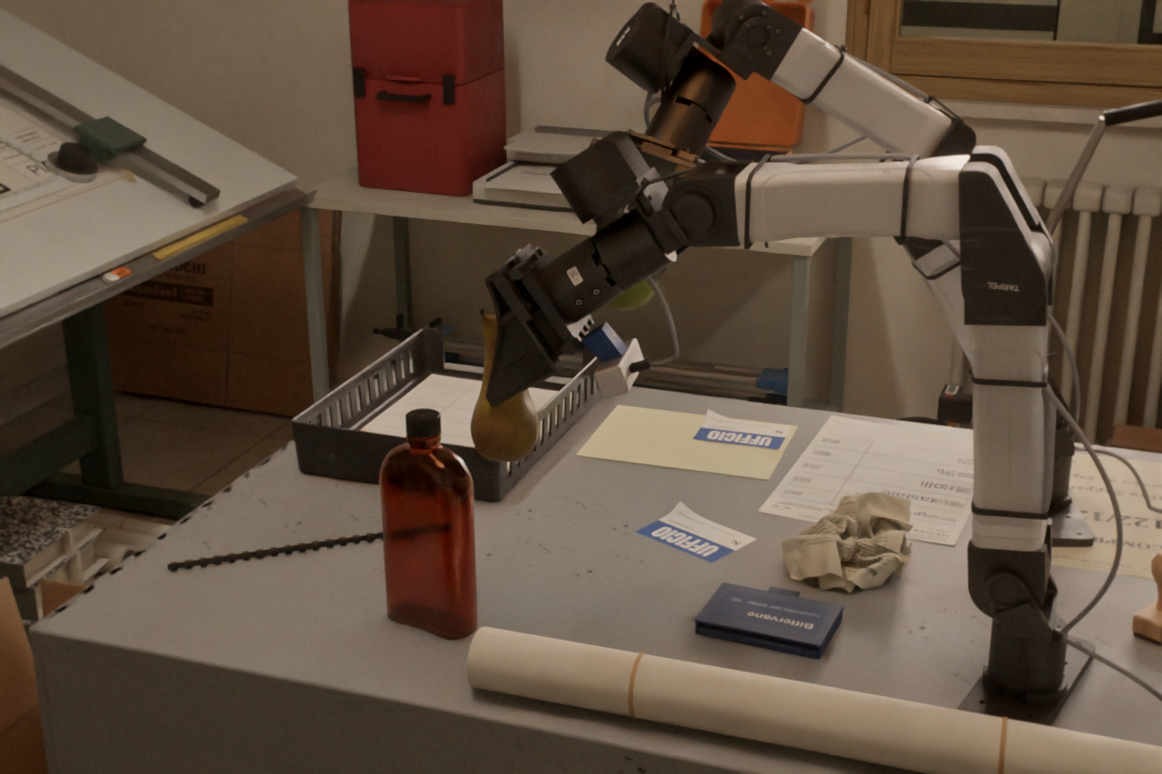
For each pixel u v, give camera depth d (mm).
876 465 1860
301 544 1654
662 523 1718
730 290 3945
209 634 1502
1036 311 1258
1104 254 3499
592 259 1368
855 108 1551
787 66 1517
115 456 3763
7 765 2201
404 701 1395
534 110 3960
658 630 1507
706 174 1324
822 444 1918
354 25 3598
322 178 4227
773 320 3933
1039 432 1305
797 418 1995
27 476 3511
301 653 1470
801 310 3354
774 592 1544
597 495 1784
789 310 3910
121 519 3626
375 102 3645
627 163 1343
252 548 1666
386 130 3659
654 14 1498
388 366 2029
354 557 1646
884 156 1322
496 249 4124
